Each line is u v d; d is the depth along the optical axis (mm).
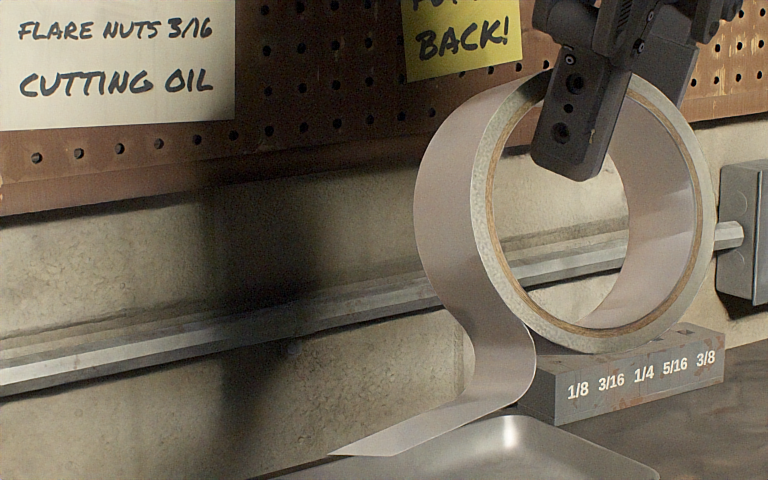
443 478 880
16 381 812
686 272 447
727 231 1135
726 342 1209
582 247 1068
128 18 808
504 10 965
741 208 1144
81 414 869
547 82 428
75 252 844
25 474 855
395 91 927
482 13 955
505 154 1025
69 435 867
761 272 1143
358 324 979
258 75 865
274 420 953
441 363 1029
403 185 977
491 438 912
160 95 829
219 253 904
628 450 958
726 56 1103
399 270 993
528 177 1043
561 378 997
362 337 983
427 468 883
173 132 839
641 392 1044
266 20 861
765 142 1187
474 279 421
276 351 944
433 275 441
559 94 416
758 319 1228
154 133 832
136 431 894
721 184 1159
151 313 886
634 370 1035
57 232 835
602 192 1090
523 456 911
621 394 1033
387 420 1010
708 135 1145
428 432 410
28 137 788
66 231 838
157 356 864
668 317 442
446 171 428
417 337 1012
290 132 886
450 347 1031
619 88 413
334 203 946
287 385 954
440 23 936
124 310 871
